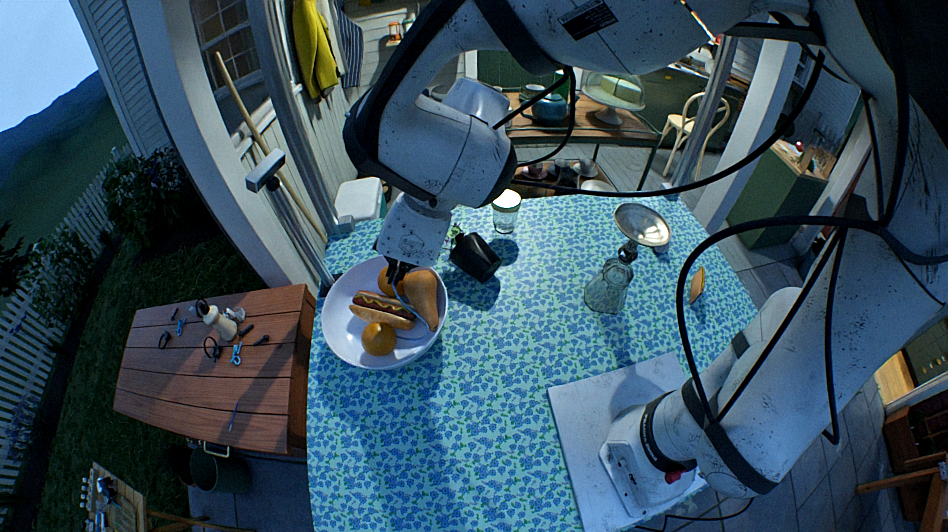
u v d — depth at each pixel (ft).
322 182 2.208
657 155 8.329
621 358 1.887
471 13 0.419
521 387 1.785
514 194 2.393
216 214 2.237
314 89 3.914
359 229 2.625
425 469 1.465
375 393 1.736
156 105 1.212
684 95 6.996
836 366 0.304
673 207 2.898
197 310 2.343
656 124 7.862
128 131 4.278
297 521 2.655
